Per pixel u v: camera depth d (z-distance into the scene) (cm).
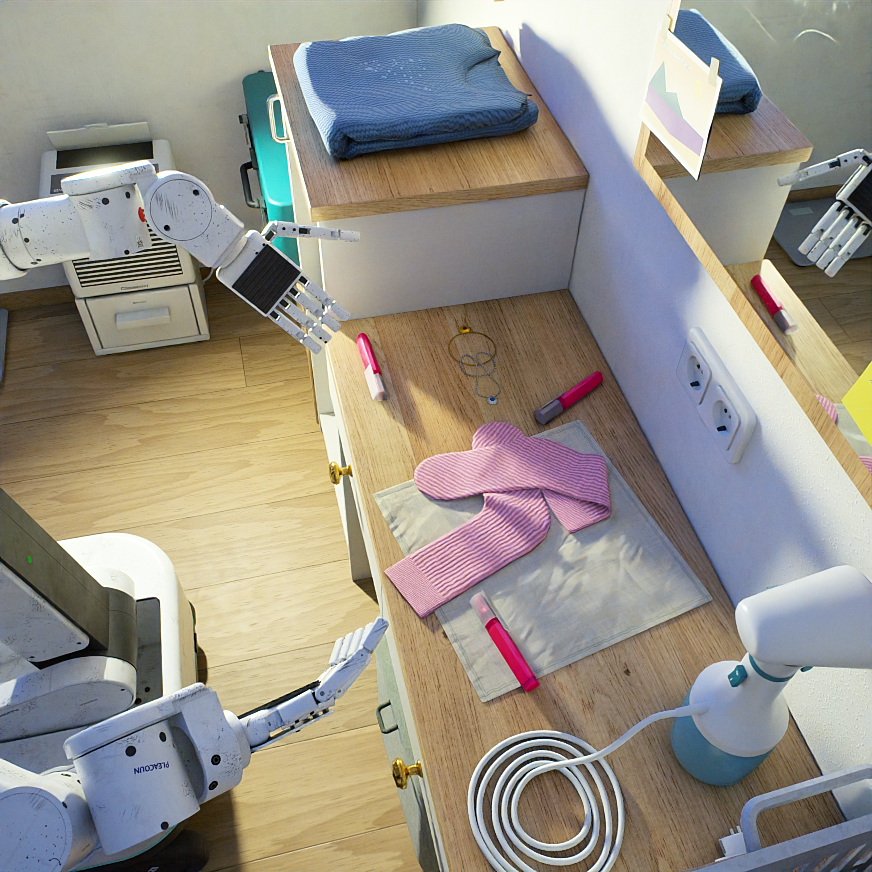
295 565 192.6
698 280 98.3
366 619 184.5
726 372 95.1
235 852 154.3
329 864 153.4
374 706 172.3
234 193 233.4
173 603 144.2
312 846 155.3
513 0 141.9
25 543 110.4
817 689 88.7
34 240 101.9
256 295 112.6
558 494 111.9
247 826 157.1
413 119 121.4
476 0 161.2
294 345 237.4
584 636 99.5
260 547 195.3
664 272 106.1
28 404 220.9
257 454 212.5
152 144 208.9
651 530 109.2
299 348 236.7
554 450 116.6
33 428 215.8
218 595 187.2
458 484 112.4
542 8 130.2
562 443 117.9
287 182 177.7
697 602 102.7
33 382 225.8
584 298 133.4
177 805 67.4
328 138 120.4
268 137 188.3
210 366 231.3
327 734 168.4
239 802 159.8
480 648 98.1
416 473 113.5
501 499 109.5
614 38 108.6
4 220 101.8
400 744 135.7
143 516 199.8
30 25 190.2
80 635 119.4
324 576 191.0
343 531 198.7
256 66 209.1
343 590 188.9
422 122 121.7
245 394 225.2
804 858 50.5
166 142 210.2
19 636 116.0
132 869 141.1
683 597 103.1
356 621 184.2
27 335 236.9
